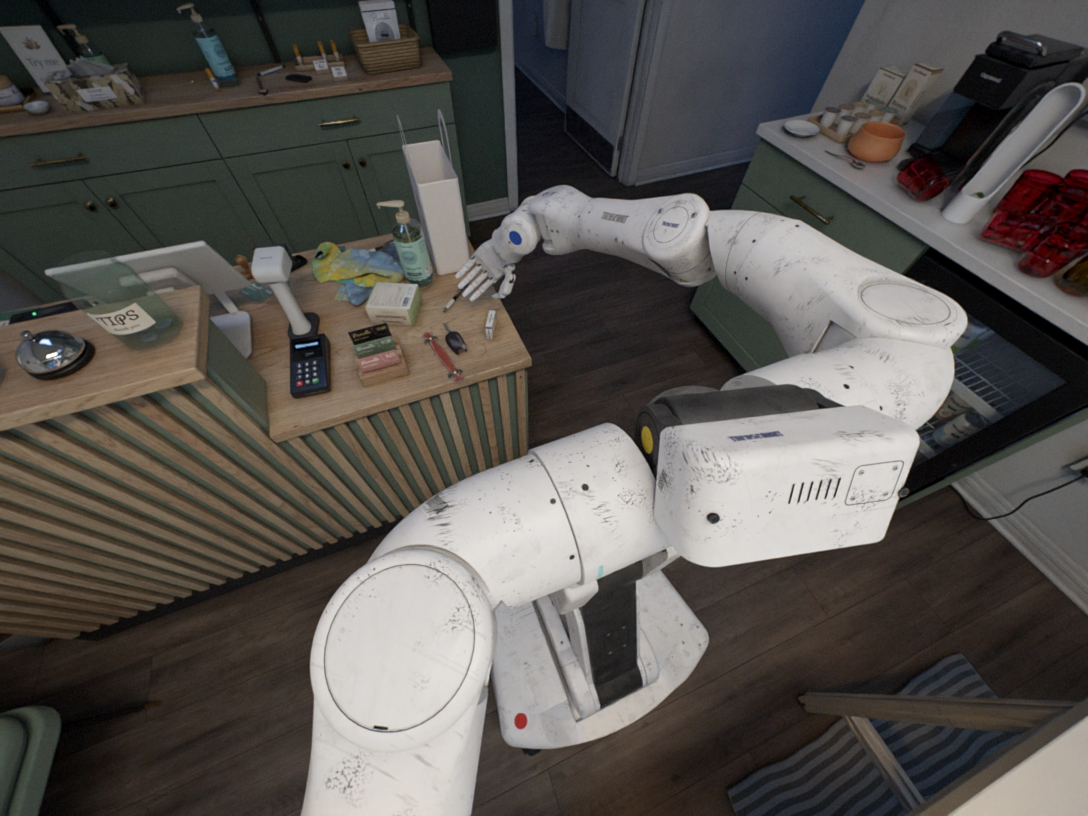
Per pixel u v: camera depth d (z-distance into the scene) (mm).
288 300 950
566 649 925
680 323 2142
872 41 1466
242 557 1269
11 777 828
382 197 2055
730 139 2937
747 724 1213
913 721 877
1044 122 924
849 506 212
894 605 1397
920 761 1168
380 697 199
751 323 1738
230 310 1050
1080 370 909
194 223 1847
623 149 2791
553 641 939
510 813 1102
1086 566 1376
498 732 1196
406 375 957
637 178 2880
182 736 1187
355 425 984
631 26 2306
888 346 330
